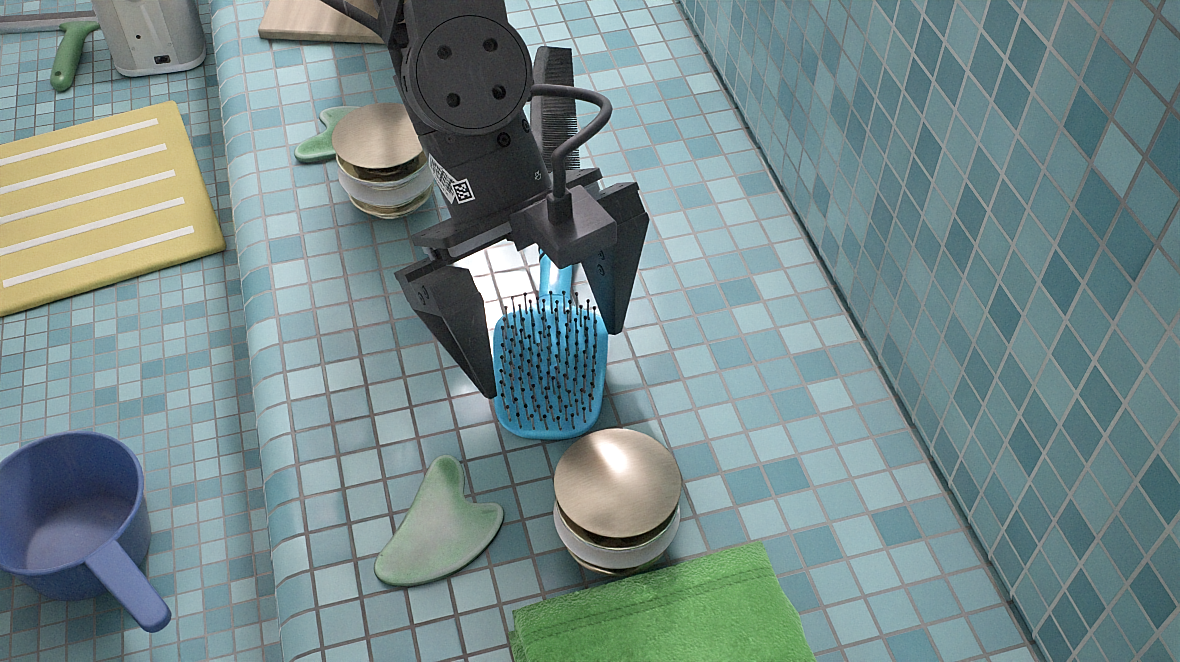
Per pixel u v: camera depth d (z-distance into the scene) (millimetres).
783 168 849
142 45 1569
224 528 1153
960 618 648
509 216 639
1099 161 490
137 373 1278
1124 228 483
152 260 1368
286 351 771
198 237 1392
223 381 1271
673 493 627
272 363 765
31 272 1355
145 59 1586
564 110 926
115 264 1364
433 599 655
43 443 1114
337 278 813
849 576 665
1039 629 622
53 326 1321
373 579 663
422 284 644
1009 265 576
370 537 681
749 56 869
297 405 742
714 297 801
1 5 1719
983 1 550
